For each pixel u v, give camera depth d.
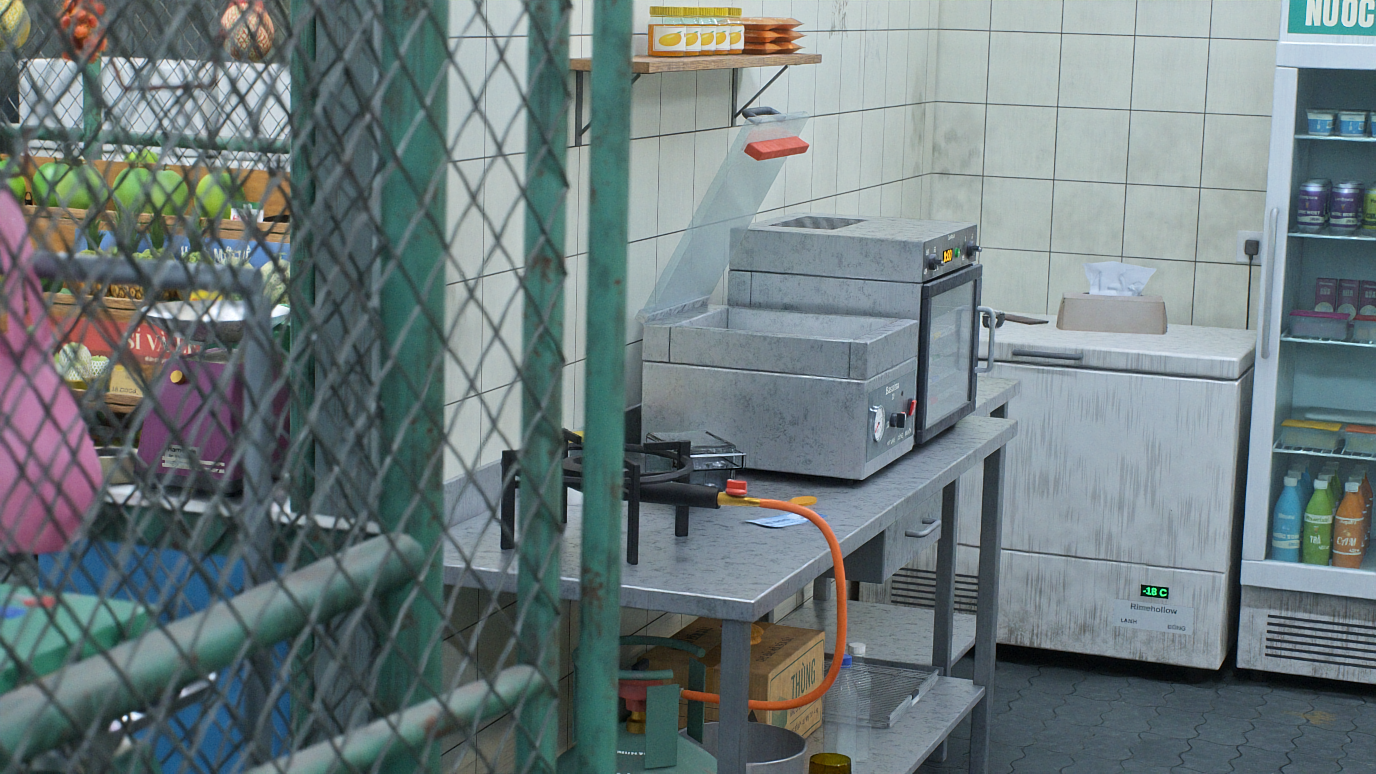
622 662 4.782
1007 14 6.561
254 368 2.109
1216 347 5.989
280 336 1.991
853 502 4.225
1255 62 6.344
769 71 5.323
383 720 1.863
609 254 2.051
